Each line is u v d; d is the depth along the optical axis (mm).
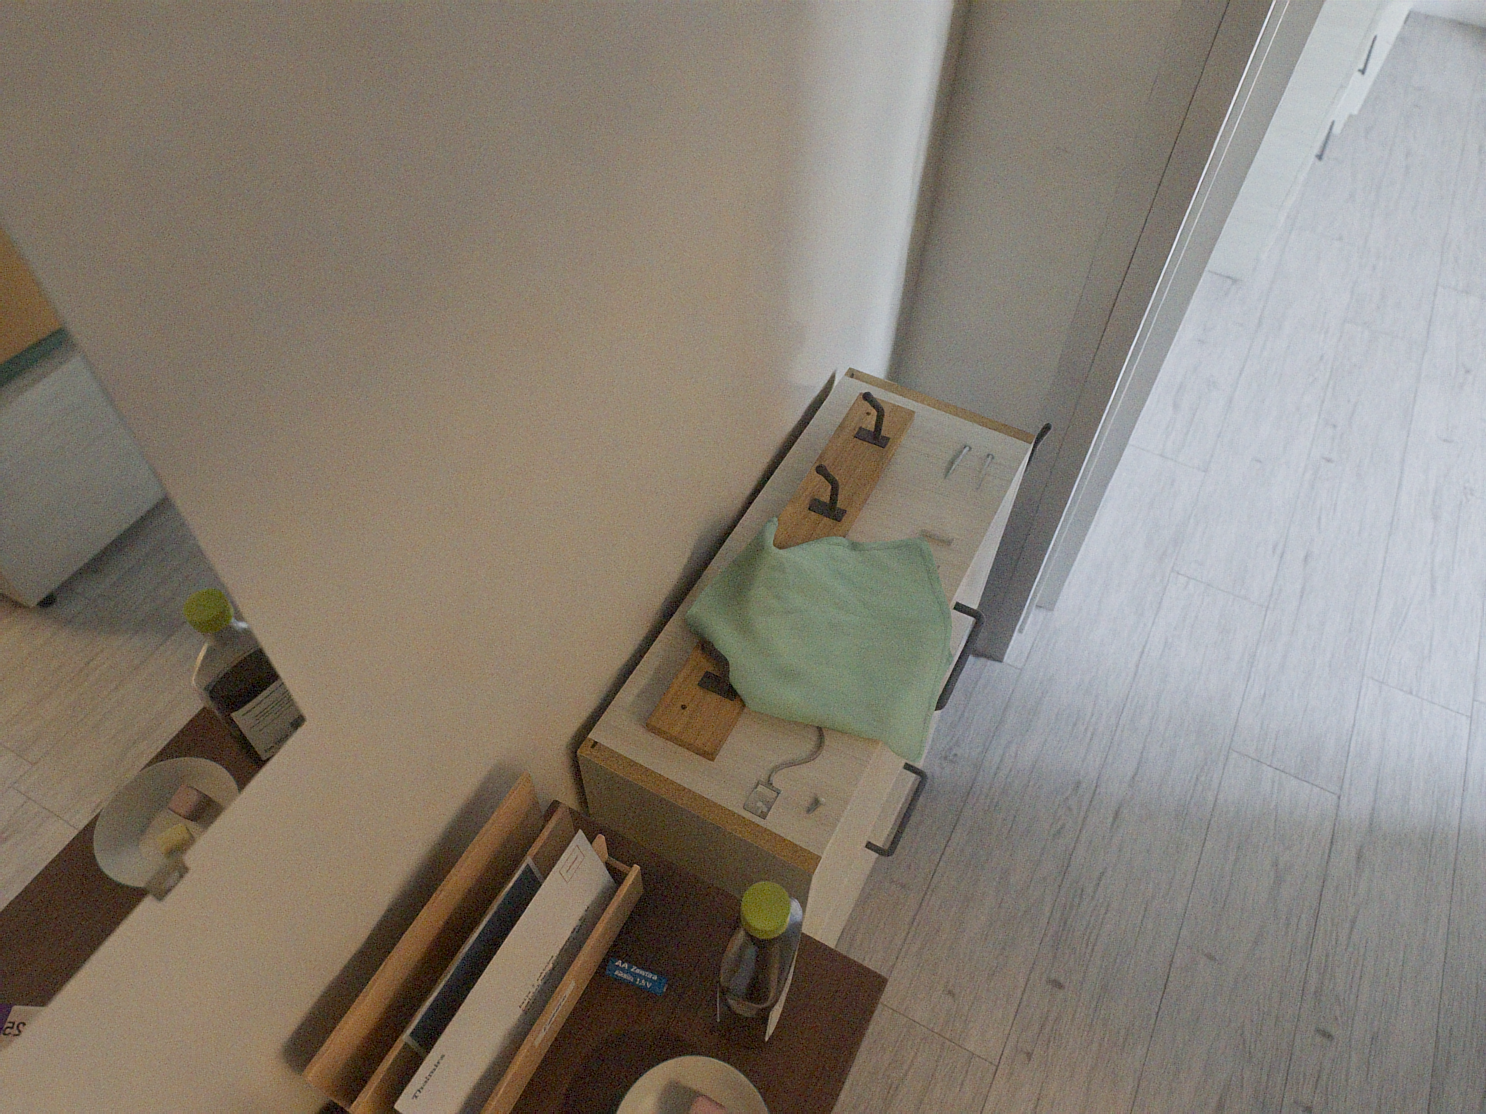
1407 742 1910
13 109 324
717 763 948
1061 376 1472
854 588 1070
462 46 489
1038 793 1830
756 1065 811
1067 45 1171
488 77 513
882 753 1039
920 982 1627
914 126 1188
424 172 499
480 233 555
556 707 907
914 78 1119
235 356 440
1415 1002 1626
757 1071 809
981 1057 1562
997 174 1319
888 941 1665
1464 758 1893
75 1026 513
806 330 1124
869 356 1417
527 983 786
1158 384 2494
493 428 642
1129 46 1141
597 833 925
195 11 364
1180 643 2034
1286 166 2498
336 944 719
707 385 930
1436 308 2701
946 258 1441
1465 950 1678
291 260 447
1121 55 1151
